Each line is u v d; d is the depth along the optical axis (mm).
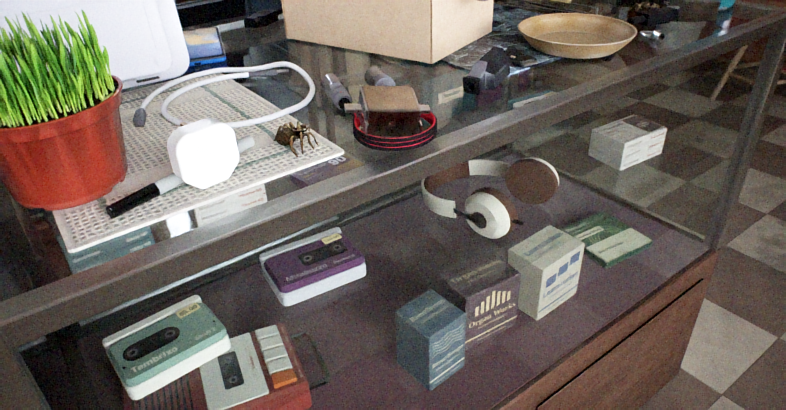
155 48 632
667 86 3109
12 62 397
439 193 1348
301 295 697
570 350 917
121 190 459
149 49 629
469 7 734
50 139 398
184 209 431
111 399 865
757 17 918
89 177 431
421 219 1257
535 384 866
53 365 851
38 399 381
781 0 3128
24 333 355
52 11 575
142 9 616
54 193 423
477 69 608
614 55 3593
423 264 1121
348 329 976
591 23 772
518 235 1191
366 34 735
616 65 3430
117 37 610
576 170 2349
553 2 3387
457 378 876
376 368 899
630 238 1139
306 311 1018
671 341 1176
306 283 693
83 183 430
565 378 922
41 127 387
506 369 887
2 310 355
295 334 925
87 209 435
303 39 805
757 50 3317
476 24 763
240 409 777
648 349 1105
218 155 451
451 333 829
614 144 944
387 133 517
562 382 921
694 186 2205
